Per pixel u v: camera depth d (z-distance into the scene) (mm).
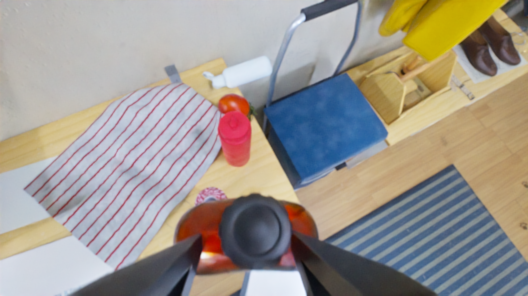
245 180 522
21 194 490
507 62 1113
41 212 481
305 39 738
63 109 533
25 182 498
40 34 381
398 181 1382
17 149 520
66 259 453
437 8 578
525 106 1589
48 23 373
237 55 652
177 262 97
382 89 925
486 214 1341
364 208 1323
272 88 694
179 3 445
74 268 450
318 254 98
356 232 1277
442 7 563
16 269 444
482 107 1570
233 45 611
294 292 532
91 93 531
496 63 1122
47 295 434
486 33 1140
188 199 504
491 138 1501
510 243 1297
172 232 482
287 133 745
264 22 592
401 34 1049
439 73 974
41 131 535
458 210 1341
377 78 920
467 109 1560
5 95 441
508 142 1497
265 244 105
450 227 1309
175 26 484
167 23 469
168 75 590
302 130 754
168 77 596
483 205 1357
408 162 1422
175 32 496
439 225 1309
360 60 1086
